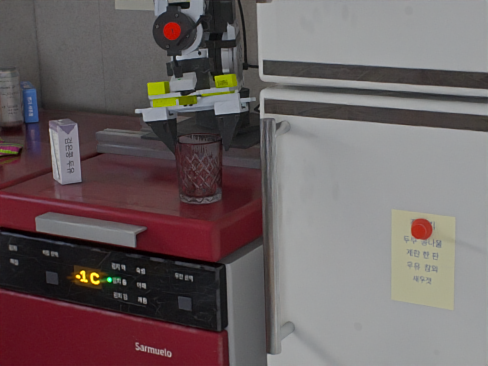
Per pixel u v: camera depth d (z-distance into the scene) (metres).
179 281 1.692
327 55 1.443
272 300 1.514
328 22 1.431
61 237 1.823
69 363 1.859
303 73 1.467
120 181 1.889
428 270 1.446
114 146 2.090
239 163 1.963
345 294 1.521
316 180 1.499
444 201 1.410
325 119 1.469
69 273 1.807
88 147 2.152
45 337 1.872
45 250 1.821
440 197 1.411
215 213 1.684
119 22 2.534
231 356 1.722
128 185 1.862
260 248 1.761
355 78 1.429
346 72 1.434
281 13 1.463
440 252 1.430
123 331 1.777
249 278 1.740
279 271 1.568
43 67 2.685
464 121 1.368
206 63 1.718
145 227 1.696
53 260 1.818
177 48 1.632
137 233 1.678
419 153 1.411
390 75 1.403
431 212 1.423
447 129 1.383
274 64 1.486
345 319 1.531
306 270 1.544
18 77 2.317
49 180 1.911
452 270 1.428
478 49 1.337
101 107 2.623
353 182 1.471
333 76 1.445
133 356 1.780
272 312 1.519
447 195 1.406
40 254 1.830
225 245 1.662
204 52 1.723
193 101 1.710
